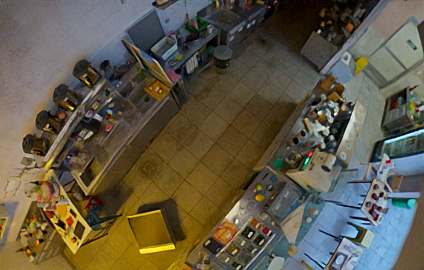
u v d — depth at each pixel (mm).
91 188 1847
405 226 2325
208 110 2973
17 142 1111
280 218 1603
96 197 2481
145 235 2182
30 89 1034
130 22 1664
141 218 2246
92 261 2202
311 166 1411
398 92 2686
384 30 2084
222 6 2652
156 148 2798
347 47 2227
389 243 2258
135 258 2299
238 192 2226
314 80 3193
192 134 2866
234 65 3218
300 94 3092
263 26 3547
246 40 3402
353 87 3203
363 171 2716
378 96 3186
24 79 921
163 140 2834
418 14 1266
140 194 2600
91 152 1967
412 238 275
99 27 1361
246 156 2787
